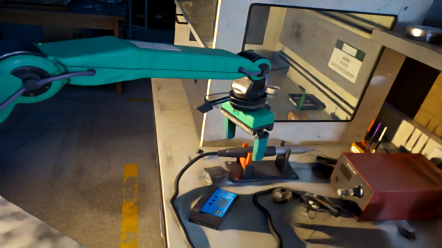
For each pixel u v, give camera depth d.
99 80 0.427
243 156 0.900
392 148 1.169
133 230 1.761
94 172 2.153
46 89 0.394
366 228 0.805
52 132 2.518
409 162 0.884
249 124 0.645
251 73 0.566
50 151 2.303
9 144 2.323
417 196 0.785
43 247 0.619
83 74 0.399
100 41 0.448
